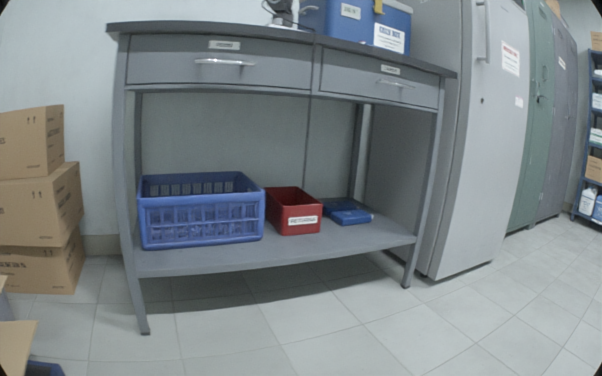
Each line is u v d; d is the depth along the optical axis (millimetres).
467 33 939
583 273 1219
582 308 901
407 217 1353
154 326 854
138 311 774
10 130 662
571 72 1797
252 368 756
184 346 798
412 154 1307
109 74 1036
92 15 912
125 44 582
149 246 855
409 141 1319
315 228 1121
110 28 529
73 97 990
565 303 975
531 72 1435
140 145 1117
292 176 1509
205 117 1266
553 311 939
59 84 941
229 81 716
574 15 1982
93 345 689
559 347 713
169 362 719
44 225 754
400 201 1395
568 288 1094
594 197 1955
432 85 971
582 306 916
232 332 898
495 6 940
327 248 1013
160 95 1158
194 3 1089
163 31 604
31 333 279
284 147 1451
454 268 1230
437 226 1185
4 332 256
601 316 794
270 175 1462
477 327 930
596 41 1617
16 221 701
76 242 1032
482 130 1061
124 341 751
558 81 1666
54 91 938
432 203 1209
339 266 1383
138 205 812
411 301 1122
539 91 1525
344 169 1616
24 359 228
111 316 844
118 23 533
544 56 1490
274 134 1413
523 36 1070
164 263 812
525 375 640
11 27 715
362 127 1590
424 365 775
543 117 1621
